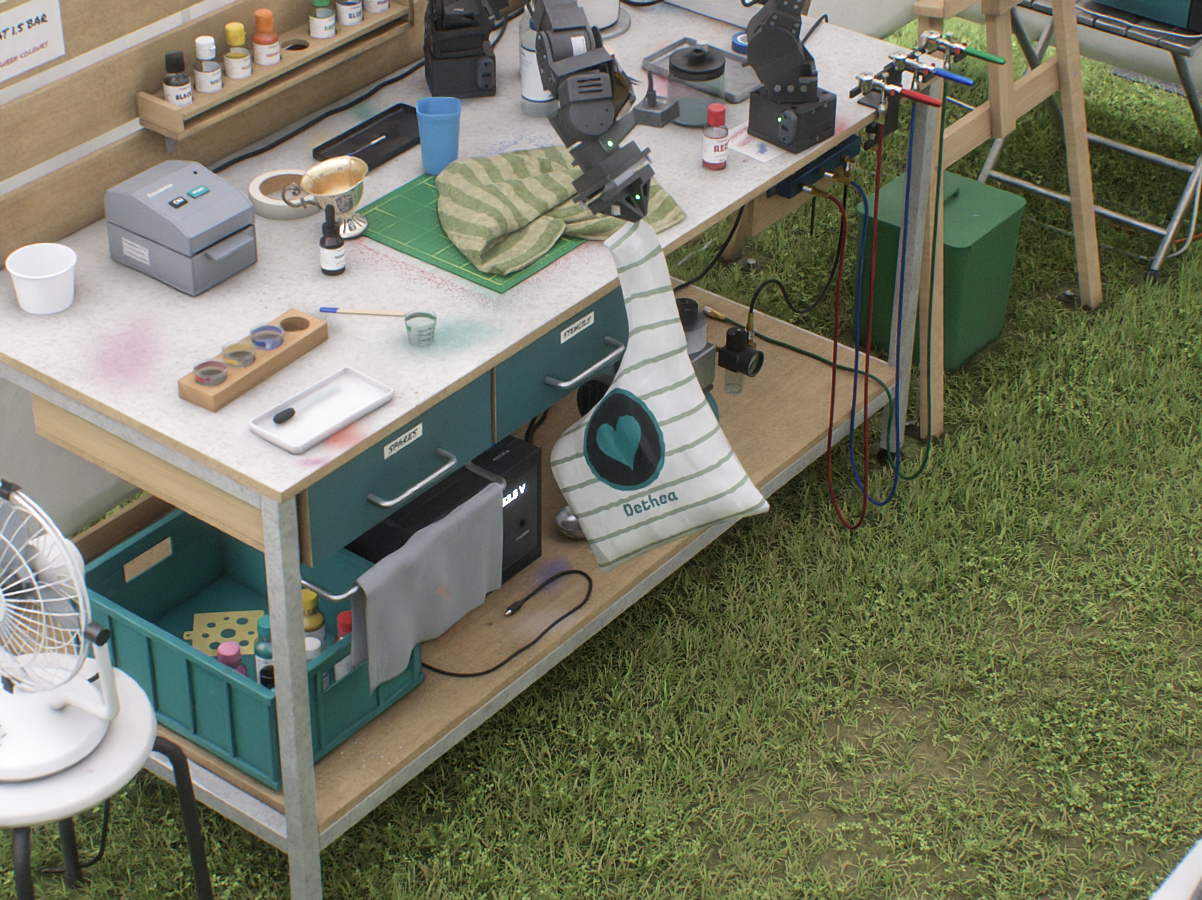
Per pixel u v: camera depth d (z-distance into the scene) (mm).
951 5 3941
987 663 3840
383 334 3181
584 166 3102
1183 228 4977
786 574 4022
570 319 3263
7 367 3153
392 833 3484
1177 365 4536
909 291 4082
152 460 3095
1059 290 4783
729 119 3698
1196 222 4988
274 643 3051
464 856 3432
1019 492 4196
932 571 4005
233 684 3220
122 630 3352
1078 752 3666
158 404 3040
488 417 3191
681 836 3512
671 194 3502
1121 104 5426
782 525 4129
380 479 3048
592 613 3616
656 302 3179
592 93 3024
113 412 3037
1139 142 5281
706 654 3819
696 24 3975
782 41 3531
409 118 3684
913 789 3599
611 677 3777
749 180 3539
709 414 3242
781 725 3712
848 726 3712
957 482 4241
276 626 3031
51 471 3836
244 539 3045
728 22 3975
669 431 3241
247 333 3179
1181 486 4231
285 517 2934
